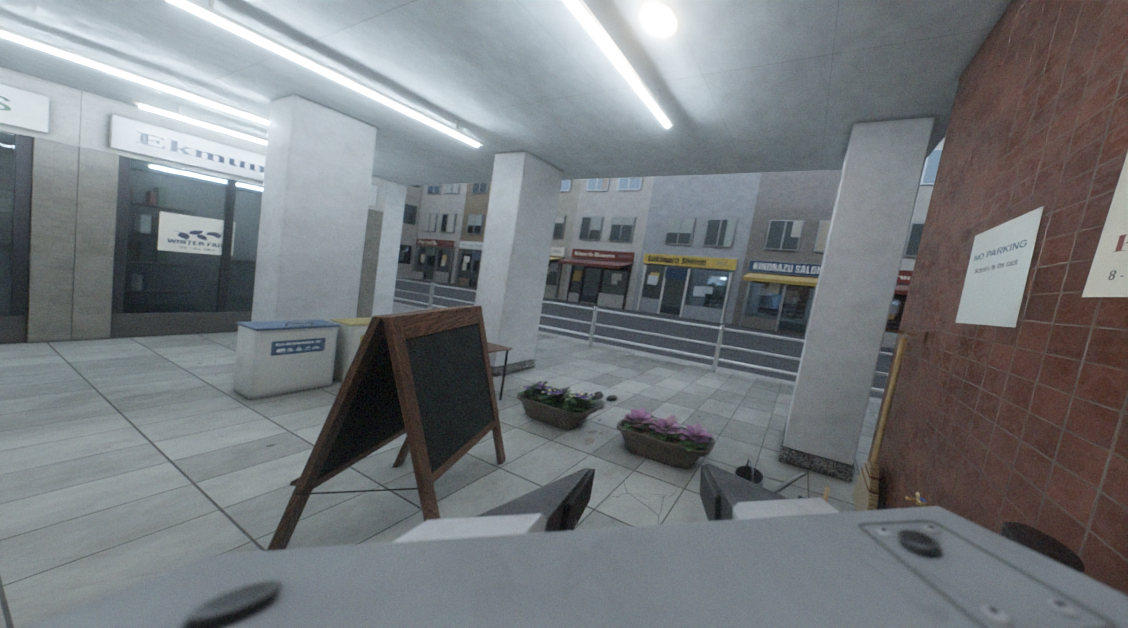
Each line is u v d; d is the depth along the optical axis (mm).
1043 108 657
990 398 624
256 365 1773
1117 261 422
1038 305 550
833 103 1471
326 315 2265
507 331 2626
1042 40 716
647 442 1597
